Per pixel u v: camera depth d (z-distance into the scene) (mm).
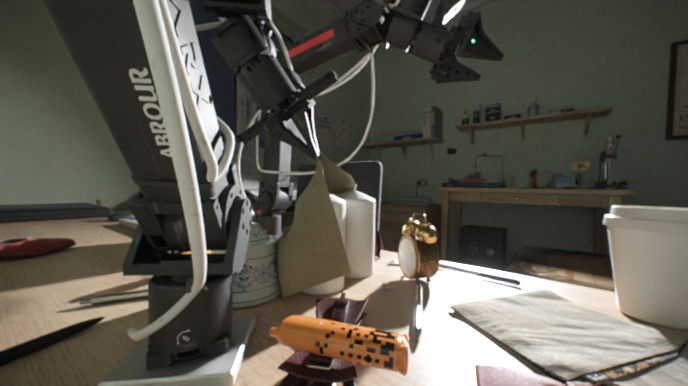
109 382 173
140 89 143
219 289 205
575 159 2210
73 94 1253
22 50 1127
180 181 93
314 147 382
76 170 1270
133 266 195
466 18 407
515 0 2448
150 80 141
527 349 225
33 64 1152
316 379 175
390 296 345
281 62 604
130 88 143
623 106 2035
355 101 3138
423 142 2853
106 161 1357
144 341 218
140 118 154
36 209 953
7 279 382
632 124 2007
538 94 2355
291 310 301
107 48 131
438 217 2605
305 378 177
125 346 229
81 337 242
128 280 386
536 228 2379
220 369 187
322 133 2667
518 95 2446
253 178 1627
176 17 142
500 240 2244
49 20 1185
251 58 323
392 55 3222
